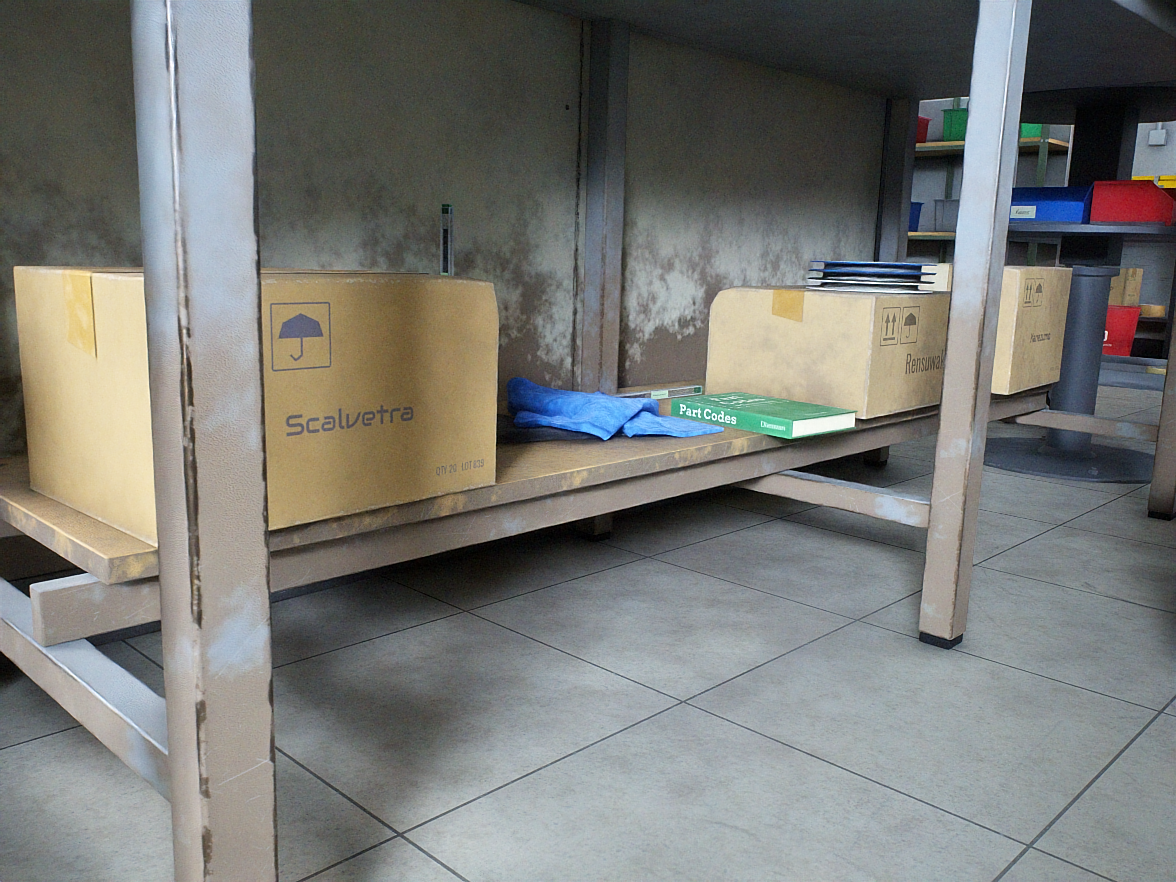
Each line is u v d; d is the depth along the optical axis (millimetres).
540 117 1393
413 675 1020
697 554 1458
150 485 677
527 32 1354
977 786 838
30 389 801
